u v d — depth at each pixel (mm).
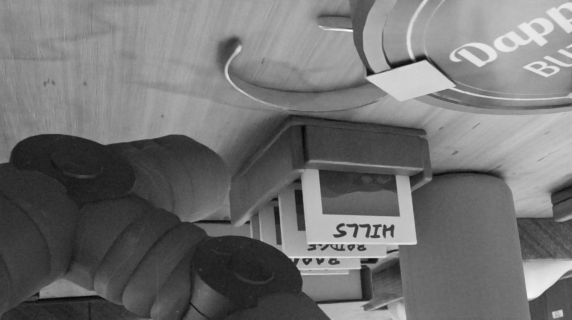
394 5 139
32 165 97
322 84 258
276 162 294
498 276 375
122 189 102
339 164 287
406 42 155
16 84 232
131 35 209
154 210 104
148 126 278
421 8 142
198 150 120
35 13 193
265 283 102
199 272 97
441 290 370
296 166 277
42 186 94
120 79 236
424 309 375
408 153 305
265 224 337
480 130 326
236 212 346
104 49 216
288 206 314
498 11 146
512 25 153
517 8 146
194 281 98
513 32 156
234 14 204
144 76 236
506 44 161
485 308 368
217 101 262
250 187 326
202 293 97
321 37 223
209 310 98
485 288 370
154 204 110
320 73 249
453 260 371
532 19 151
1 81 229
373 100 258
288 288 103
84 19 198
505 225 387
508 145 353
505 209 391
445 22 148
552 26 155
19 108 250
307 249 314
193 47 220
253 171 322
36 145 100
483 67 172
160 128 282
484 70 174
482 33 155
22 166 96
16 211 89
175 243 100
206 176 119
